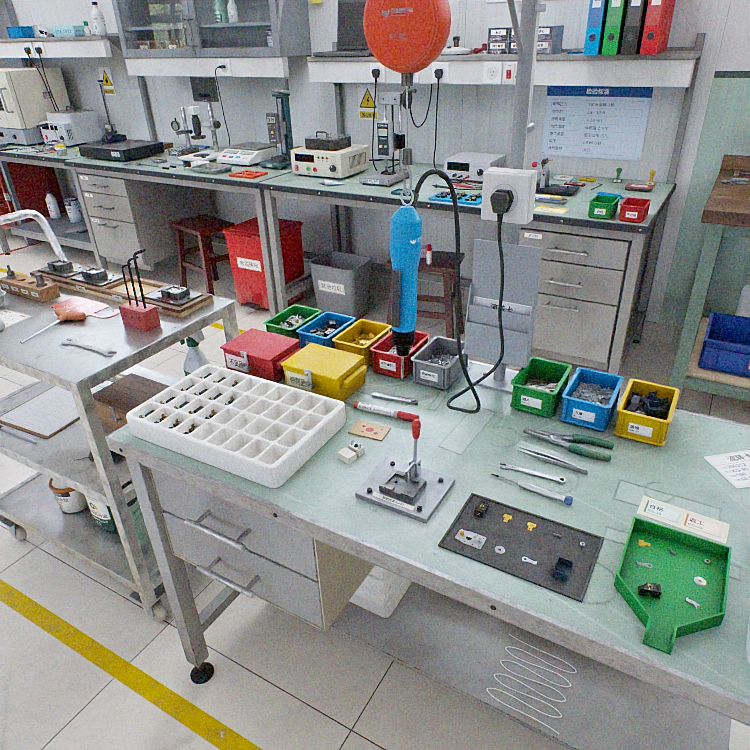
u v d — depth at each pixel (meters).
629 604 0.786
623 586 0.793
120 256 3.778
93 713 1.453
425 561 0.862
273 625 1.652
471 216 2.482
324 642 1.602
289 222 3.420
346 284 3.213
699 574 0.825
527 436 1.116
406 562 0.861
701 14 2.380
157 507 1.233
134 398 1.604
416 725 1.405
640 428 1.074
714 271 2.769
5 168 4.471
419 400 1.234
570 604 0.792
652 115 2.616
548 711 1.239
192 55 3.362
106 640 1.627
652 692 1.268
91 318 1.518
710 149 2.566
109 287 1.651
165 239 3.794
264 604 1.714
